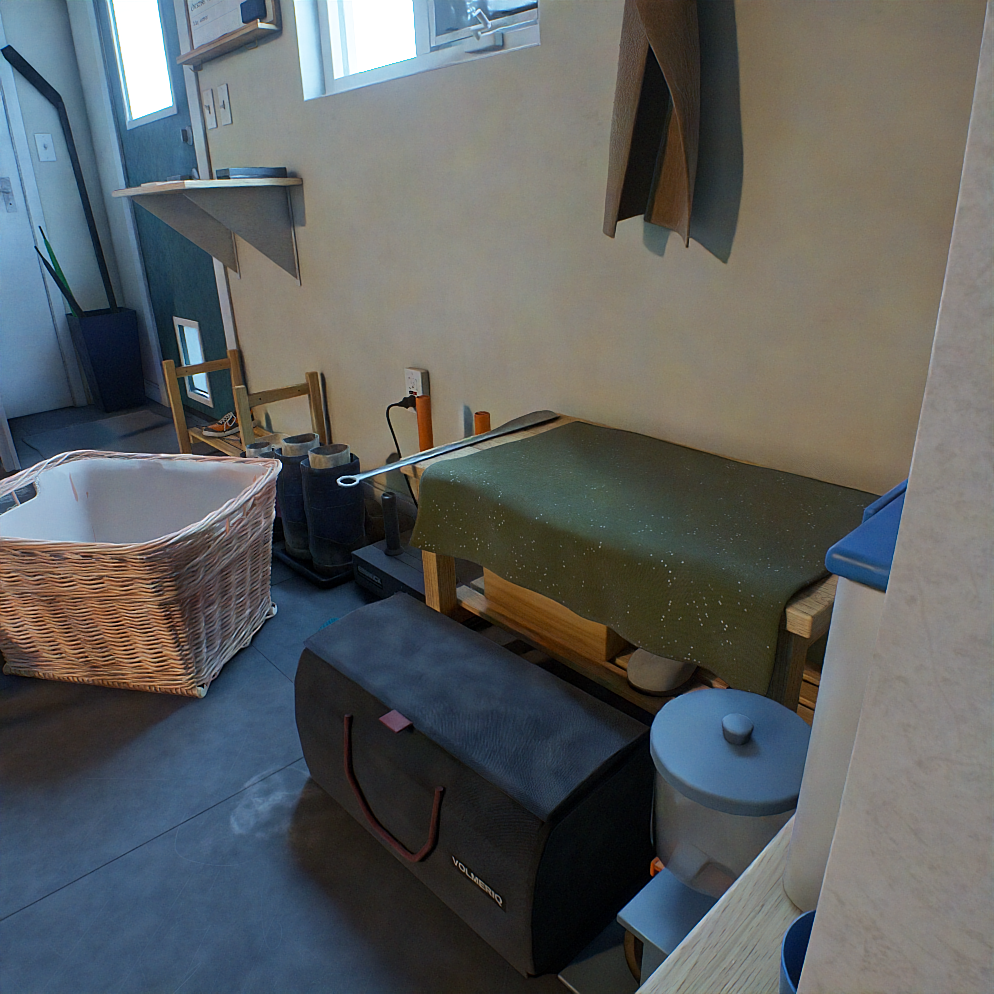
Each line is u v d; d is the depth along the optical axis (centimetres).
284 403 253.4
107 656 139.7
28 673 146.1
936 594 17.8
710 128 112.3
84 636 137.0
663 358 131.6
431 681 100.5
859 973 22.8
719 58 107.8
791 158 104.5
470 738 90.2
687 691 110.8
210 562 135.2
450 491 117.6
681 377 129.9
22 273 325.9
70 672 144.2
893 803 20.3
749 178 110.1
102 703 139.4
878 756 20.2
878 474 108.6
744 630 81.8
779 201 107.8
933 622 18.0
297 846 107.0
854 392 107.8
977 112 14.3
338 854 105.5
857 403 107.9
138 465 166.7
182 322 304.0
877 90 93.5
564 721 91.7
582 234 137.0
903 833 20.3
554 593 105.5
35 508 157.5
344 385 219.0
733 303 118.3
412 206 171.5
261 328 250.3
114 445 293.2
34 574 128.7
